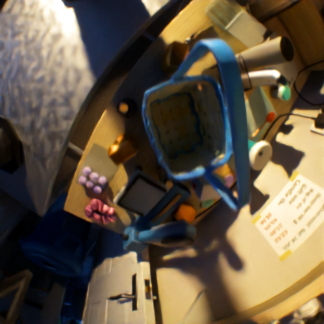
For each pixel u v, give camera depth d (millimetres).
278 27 194
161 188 335
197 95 251
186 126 322
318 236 150
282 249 210
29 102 234
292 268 164
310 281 71
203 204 437
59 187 559
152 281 519
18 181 324
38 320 682
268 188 334
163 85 179
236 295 229
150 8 182
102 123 296
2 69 168
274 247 231
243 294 217
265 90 296
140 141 329
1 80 181
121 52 245
